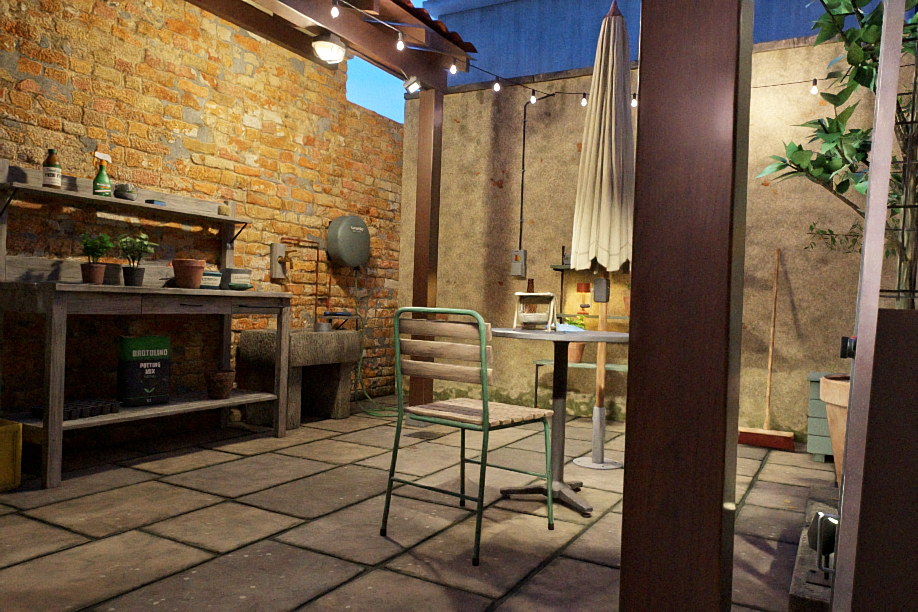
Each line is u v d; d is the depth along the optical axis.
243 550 2.253
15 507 2.618
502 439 4.232
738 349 0.876
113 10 3.647
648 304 0.845
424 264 4.553
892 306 4.243
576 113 5.261
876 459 1.169
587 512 2.731
